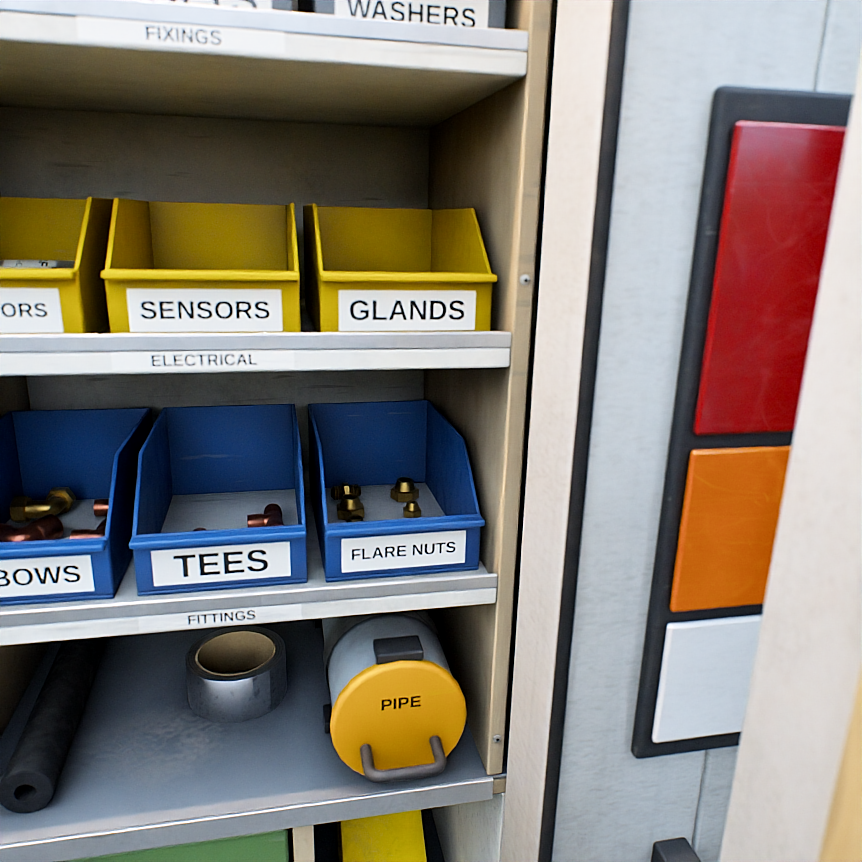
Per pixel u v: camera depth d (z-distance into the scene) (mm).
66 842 575
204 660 756
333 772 650
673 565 501
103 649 799
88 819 593
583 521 490
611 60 401
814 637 347
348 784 636
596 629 518
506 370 552
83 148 732
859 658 320
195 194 765
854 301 315
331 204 796
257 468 770
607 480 484
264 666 720
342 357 515
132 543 541
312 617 569
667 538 494
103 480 740
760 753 389
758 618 523
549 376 505
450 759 669
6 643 524
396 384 870
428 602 586
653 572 508
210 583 576
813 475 343
